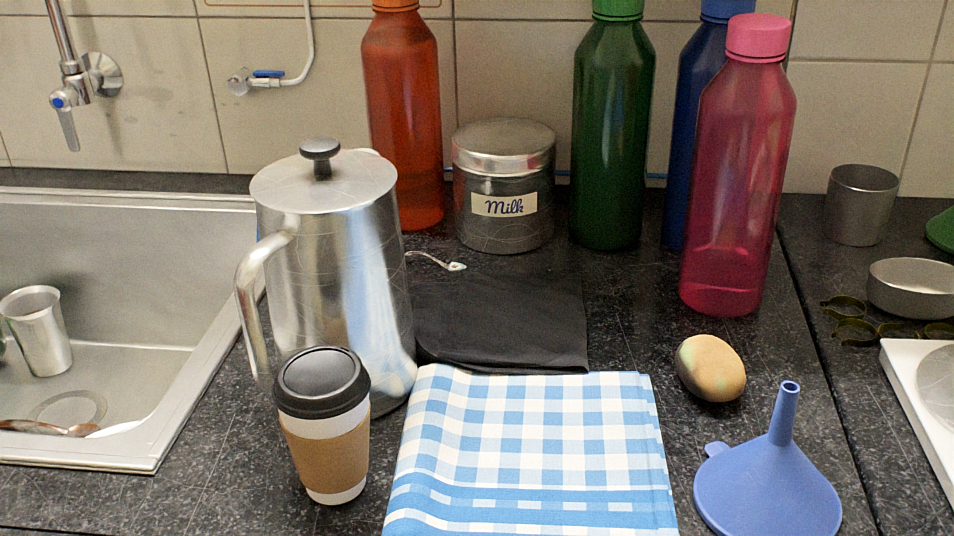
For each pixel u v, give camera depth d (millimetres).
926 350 712
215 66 1020
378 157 663
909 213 962
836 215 899
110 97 1060
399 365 686
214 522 606
